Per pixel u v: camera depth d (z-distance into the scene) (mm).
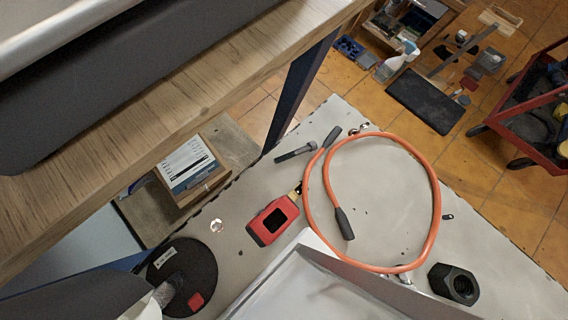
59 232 126
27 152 105
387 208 268
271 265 235
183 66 151
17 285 309
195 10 113
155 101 141
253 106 1178
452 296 214
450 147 1117
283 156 279
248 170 281
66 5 70
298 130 302
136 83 123
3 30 66
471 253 251
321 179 279
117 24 97
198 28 124
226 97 149
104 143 131
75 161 126
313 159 276
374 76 1236
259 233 199
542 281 242
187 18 114
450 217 265
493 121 955
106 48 96
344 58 1303
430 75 1222
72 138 131
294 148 293
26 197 119
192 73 149
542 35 1417
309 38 172
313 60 284
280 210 205
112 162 127
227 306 230
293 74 336
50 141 110
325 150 293
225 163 739
